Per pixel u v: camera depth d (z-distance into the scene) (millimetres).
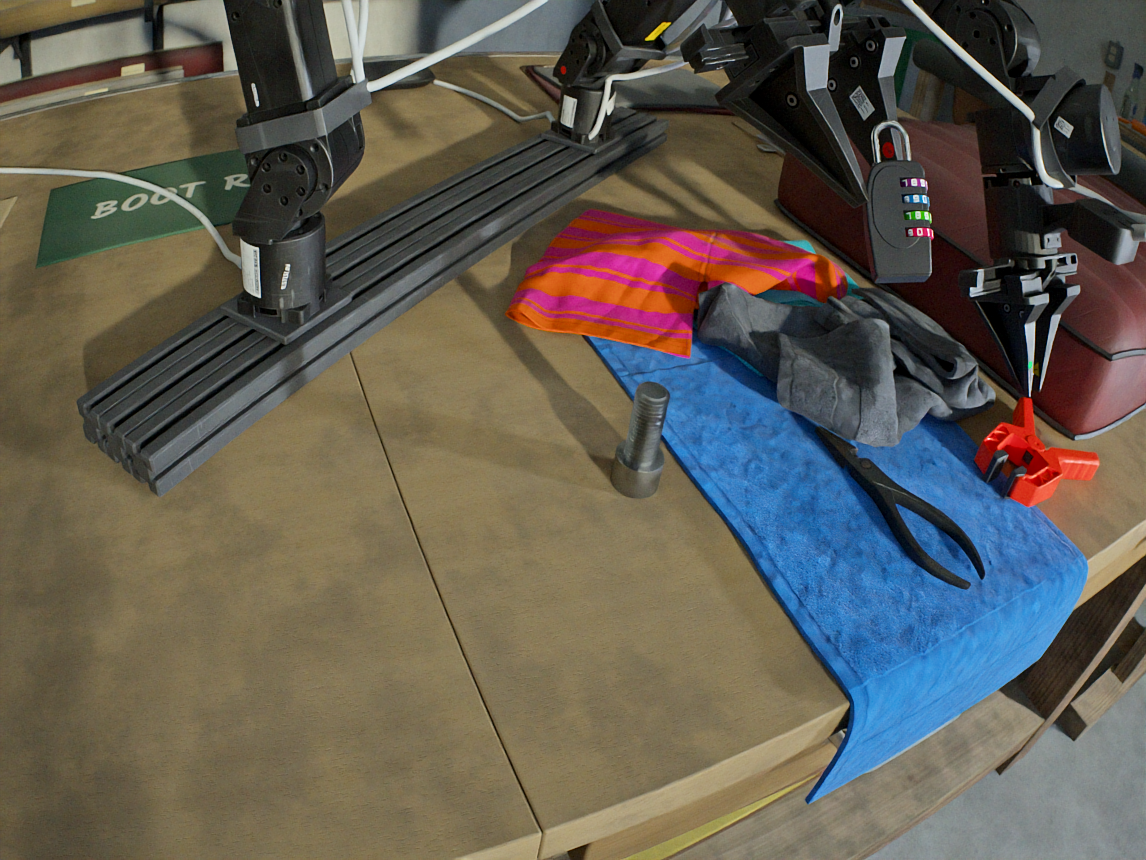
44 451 443
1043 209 488
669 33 3336
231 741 325
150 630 361
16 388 485
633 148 937
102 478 435
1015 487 519
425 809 318
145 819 283
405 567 424
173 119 938
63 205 715
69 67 2223
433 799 323
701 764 353
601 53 785
